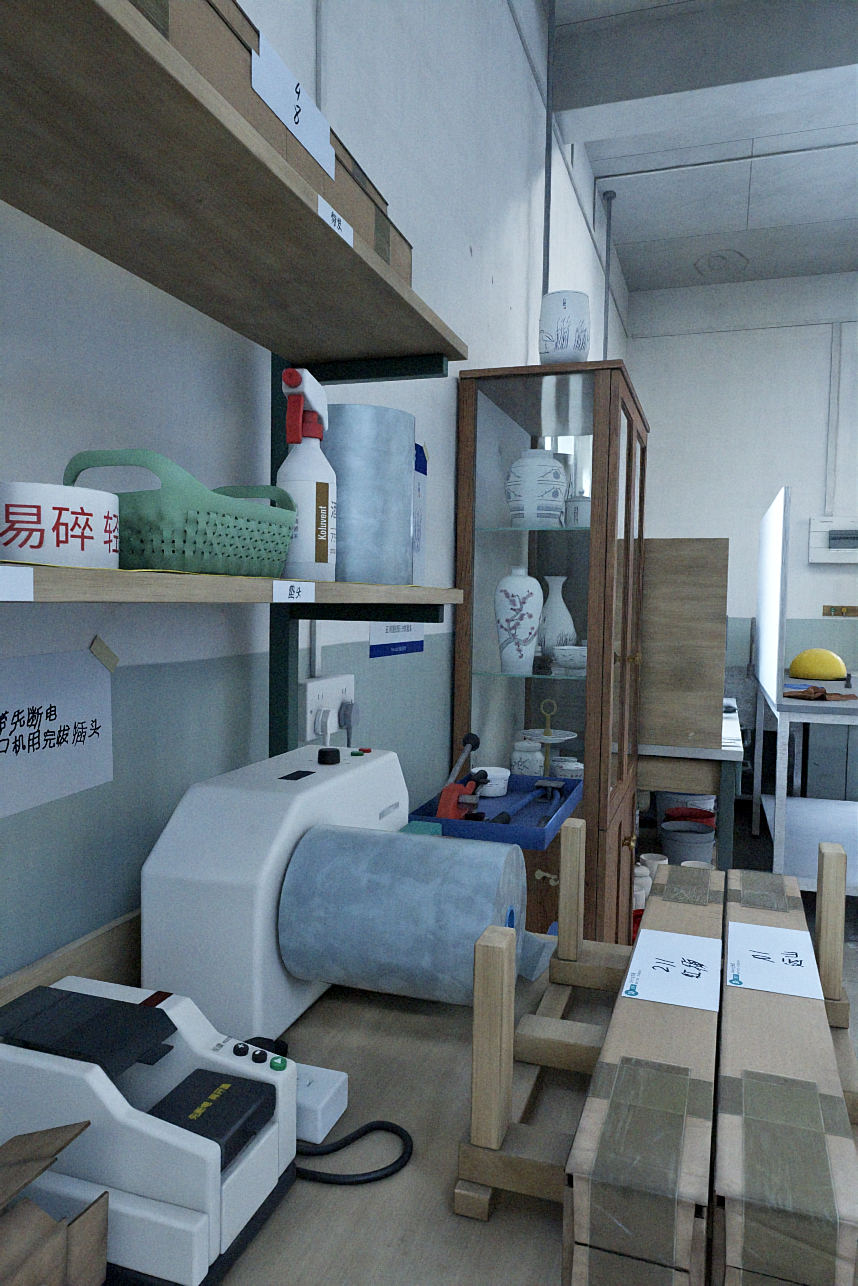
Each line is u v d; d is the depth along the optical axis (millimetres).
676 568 2601
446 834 1550
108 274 884
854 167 3748
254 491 801
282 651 1172
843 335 4943
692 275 5013
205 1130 547
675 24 2801
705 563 2574
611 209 4188
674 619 2609
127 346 915
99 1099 545
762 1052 602
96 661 884
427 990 779
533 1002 934
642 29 2834
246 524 680
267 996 802
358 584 806
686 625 2599
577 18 2821
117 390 903
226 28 606
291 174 658
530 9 2605
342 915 787
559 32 2891
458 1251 575
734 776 2596
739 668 5185
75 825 865
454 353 1088
